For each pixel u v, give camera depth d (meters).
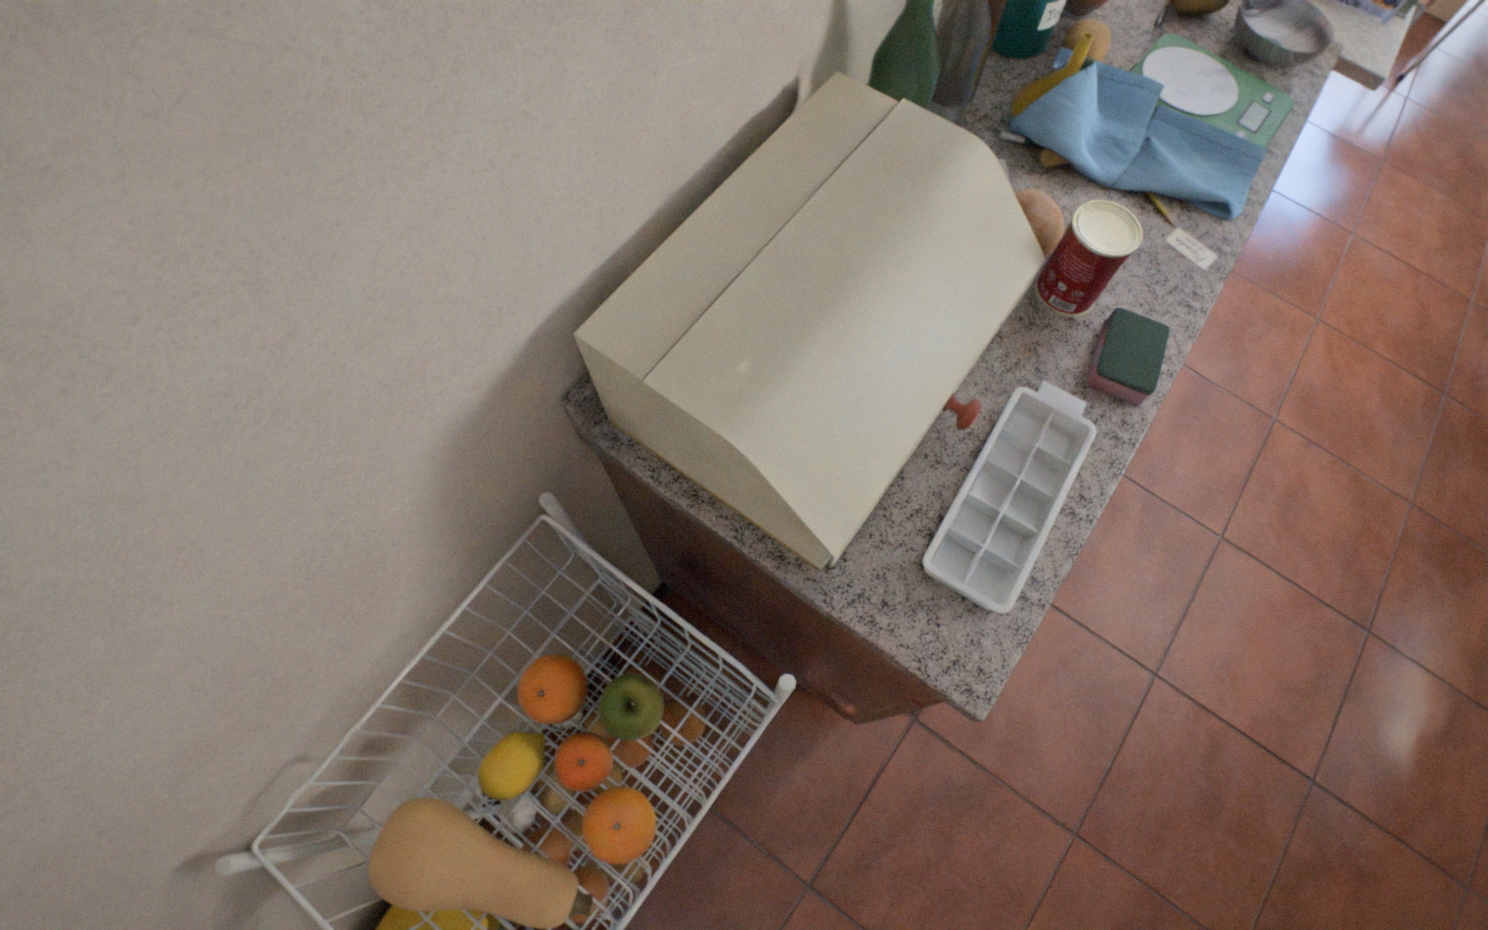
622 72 0.502
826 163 0.665
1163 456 1.676
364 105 0.354
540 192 0.505
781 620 0.938
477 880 0.657
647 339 0.588
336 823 0.814
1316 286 1.880
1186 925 1.293
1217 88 0.929
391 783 0.886
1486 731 1.425
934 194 0.648
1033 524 0.703
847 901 1.314
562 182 0.518
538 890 0.665
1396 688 1.463
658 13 0.496
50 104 0.245
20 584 0.337
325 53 0.322
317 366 0.426
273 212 0.347
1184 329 0.802
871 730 1.435
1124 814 1.372
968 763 1.410
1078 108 0.860
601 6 0.448
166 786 0.518
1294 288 1.876
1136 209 0.871
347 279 0.408
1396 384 1.762
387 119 0.370
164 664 0.451
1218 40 1.005
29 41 0.229
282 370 0.406
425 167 0.409
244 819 0.639
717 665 1.483
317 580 0.541
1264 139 0.897
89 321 0.300
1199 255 0.844
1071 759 1.413
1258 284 1.879
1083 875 1.329
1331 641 1.504
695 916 1.302
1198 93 0.924
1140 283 0.827
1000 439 0.740
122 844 0.509
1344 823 1.359
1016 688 1.467
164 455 0.370
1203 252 0.846
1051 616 1.526
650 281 0.610
